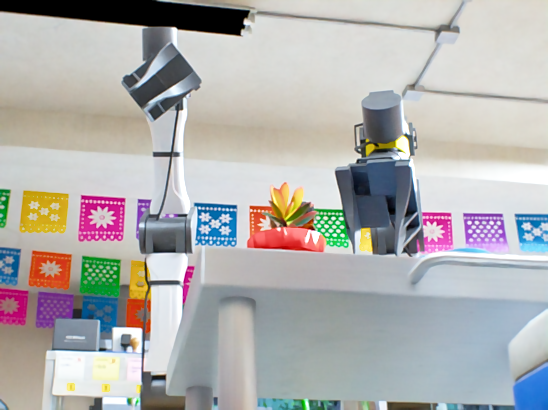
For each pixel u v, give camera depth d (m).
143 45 1.490
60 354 2.693
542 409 0.582
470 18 4.085
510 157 5.147
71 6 3.821
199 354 1.012
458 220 6.105
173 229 1.544
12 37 4.165
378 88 4.602
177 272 1.533
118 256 6.599
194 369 1.070
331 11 4.025
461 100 4.719
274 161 4.868
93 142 4.726
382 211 1.247
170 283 1.526
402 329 0.939
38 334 7.151
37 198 5.283
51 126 4.721
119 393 2.662
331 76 4.497
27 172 5.381
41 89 4.565
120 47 4.248
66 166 4.843
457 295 0.854
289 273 0.833
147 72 1.356
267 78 4.505
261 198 5.751
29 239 6.292
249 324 0.833
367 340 0.973
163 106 1.406
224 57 4.335
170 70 1.409
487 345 0.997
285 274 0.832
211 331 0.936
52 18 4.041
